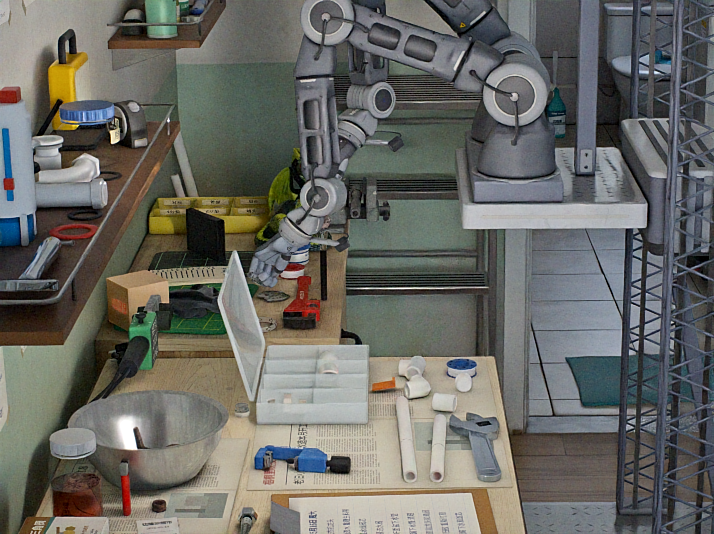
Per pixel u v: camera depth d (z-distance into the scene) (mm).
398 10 4255
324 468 2533
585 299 5687
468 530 2339
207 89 4323
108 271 3249
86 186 2233
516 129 2976
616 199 3026
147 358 2777
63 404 2792
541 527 3613
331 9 2993
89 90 2670
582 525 3619
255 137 4357
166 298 3117
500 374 4535
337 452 2611
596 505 3714
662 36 7857
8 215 2060
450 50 2996
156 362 3012
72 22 2894
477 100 4146
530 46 3229
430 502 2428
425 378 2914
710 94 2926
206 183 4395
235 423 2734
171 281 3365
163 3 3252
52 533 2220
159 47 3250
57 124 2567
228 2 4257
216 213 3805
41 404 2616
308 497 2452
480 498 2441
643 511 3663
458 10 3214
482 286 4276
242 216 3721
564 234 6450
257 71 4307
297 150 3560
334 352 2948
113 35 3311
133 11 3343
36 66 2596
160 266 3487
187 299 3233
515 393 4538
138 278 3124
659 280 5878
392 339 4511
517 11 4239
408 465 2512
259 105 4332
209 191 4401
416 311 4487
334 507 2416
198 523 2372
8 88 2047
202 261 3518
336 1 2994
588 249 6254
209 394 2859
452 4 3222
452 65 2995
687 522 3625
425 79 4257
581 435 4562
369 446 2632
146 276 3135
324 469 2534
